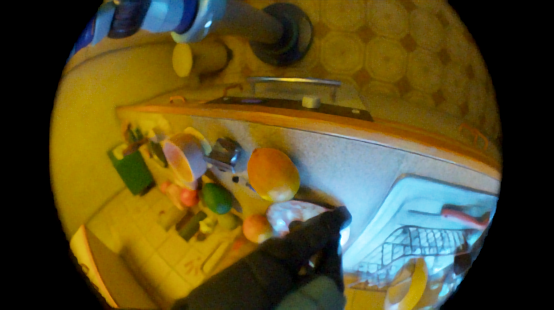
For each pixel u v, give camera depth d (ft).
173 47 3.193
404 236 0.745
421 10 1.203
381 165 0.603
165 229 1.703
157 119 1.284
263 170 0.646
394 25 1.777
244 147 0.914
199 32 1.125
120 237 1.601
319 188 0.831
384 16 1.771
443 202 0.508
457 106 1.757
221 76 4.119
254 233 1.040
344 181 0.736
